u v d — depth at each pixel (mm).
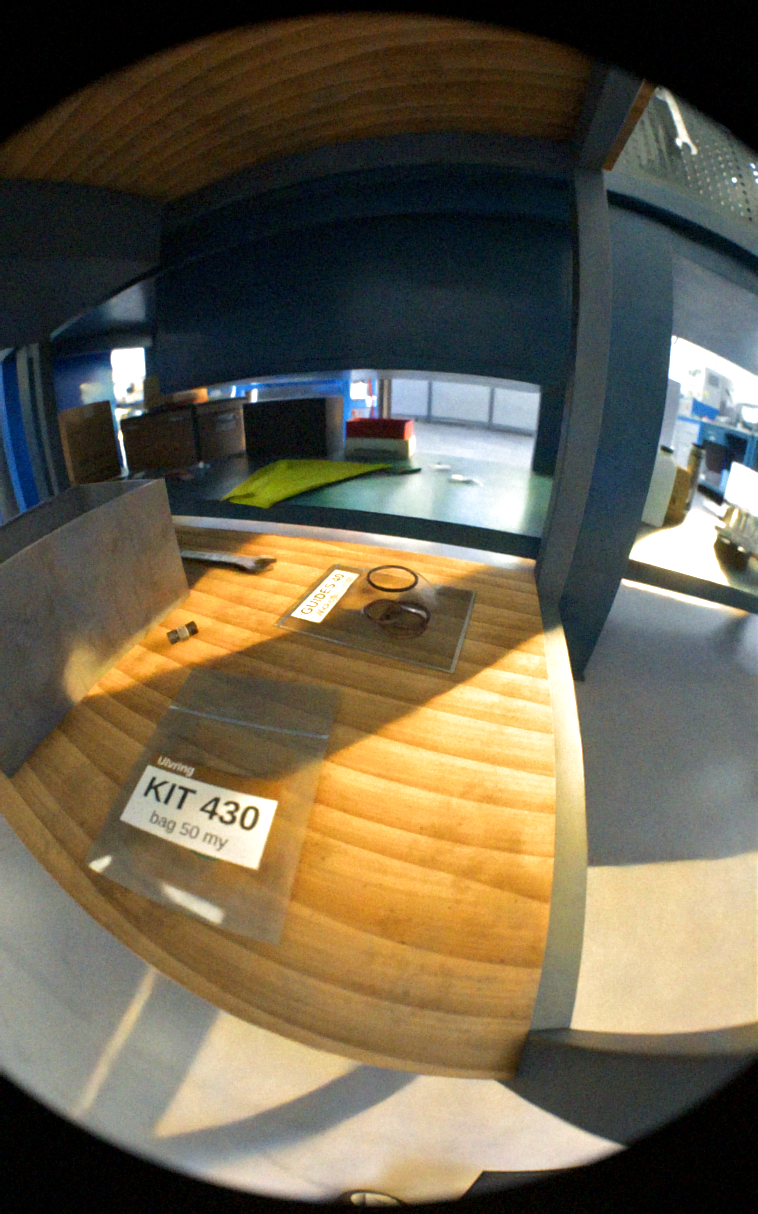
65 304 313
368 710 281
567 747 263
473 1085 123
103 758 218
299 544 534
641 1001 158
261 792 202
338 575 452
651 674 645
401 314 451
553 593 452
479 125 128
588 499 473
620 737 520
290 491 686
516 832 191
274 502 656
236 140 147
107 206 173
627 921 263
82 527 244
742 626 786
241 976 113
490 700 288
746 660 651
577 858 182
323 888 165
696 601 908
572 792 227
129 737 239
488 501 700
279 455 1094
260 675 309
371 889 165
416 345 476
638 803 409
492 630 367
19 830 145
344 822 202
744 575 502
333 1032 91
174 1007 185
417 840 192
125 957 220
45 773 193
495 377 470
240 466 978
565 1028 83
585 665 627
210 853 164
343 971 123
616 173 144
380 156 194
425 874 173
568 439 344
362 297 447
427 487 764
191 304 501
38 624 213
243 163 202
